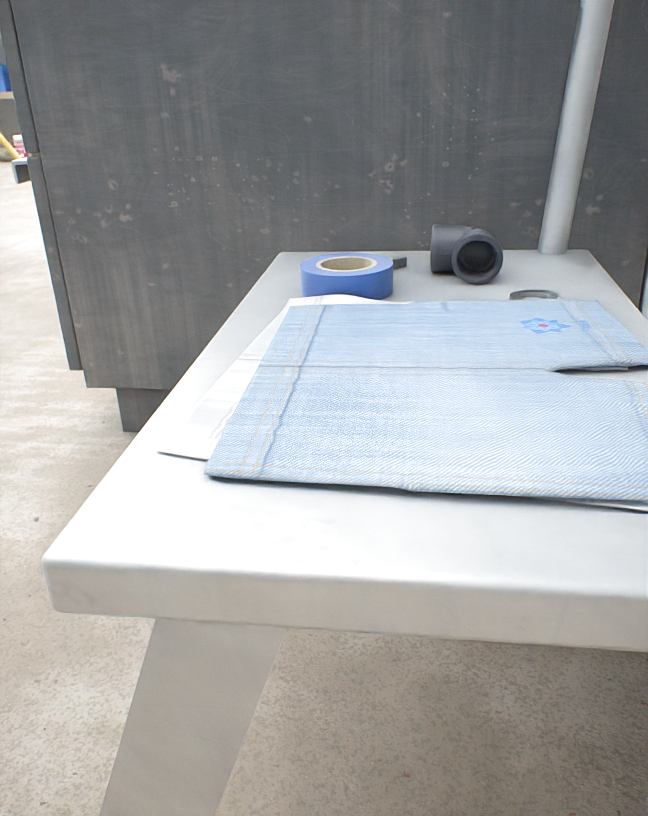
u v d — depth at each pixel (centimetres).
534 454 26.7
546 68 61.6
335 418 30.2
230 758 25.4
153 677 24.5
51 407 92.1
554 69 61.5
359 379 33.8
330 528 23.9
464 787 41.5
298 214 69.9
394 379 33.6
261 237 71.4
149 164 69.8
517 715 45.9
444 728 45.3
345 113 65.4
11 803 41.8
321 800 41.2
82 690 49.3
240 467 26.9
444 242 49.9
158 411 32.8
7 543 65.4
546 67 61.5
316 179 68.2
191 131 68.0
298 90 65.1
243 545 23.2
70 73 67.2
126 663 51.4
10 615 56.6
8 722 47.1
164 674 24.4
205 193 70.3
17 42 67.1
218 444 28.5
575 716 45.7
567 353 35.6
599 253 67.5
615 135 63.0
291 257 58.3
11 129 413.3
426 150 65.8
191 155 68.9
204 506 25.4
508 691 47.7
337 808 40.7
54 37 66.1
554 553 22.2
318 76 64.4
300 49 63.6
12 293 142.3
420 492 25.6
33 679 50.4
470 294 47.0
